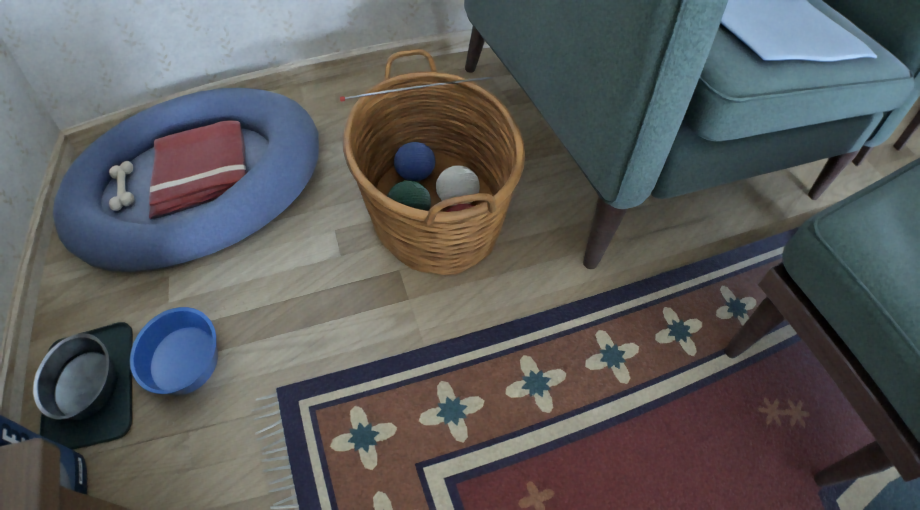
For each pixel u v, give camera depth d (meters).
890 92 0.668
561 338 0.850
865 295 0.498
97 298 0.888
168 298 0.893
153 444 0.725
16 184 0.891
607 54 0.599
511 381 0.804
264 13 1.116
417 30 1.306
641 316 0.876
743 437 0.738
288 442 0.736
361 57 1.304
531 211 1.027
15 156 0.900
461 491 0.699
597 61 0.624
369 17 1.227
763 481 0.693
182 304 0.885
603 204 0.790
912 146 1.242
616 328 0.862
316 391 0.788
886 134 0.832
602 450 0.735
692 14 0.463
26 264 0.870
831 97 0.627
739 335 0.777
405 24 1.279
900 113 0.783
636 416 0.766
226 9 1.069
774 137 0.720
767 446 0.727
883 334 0.481
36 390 0.710
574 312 0.881
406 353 0.832
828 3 0.833
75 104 1.088
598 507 0.683
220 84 1.218
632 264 0.951
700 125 0.625
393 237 0.868
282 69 1.252
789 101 0.605
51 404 0.725
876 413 0.521
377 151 1.020
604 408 0.775
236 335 0.850
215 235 0.898
